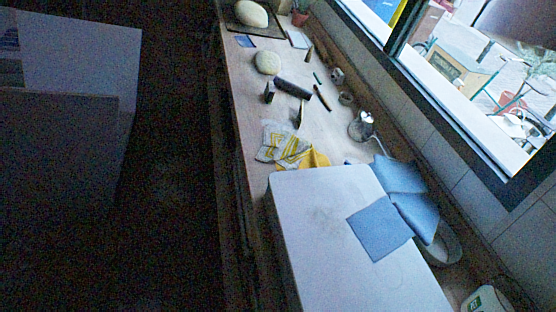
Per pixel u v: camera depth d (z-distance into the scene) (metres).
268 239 0.848
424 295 0.777
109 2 3.218
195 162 1.990
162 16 3.387
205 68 2.665
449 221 1.101
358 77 1.700
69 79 1.621
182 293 1.393
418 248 0.970
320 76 1.749
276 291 0.749
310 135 1.284
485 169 1.034
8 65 1.655
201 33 3.399
